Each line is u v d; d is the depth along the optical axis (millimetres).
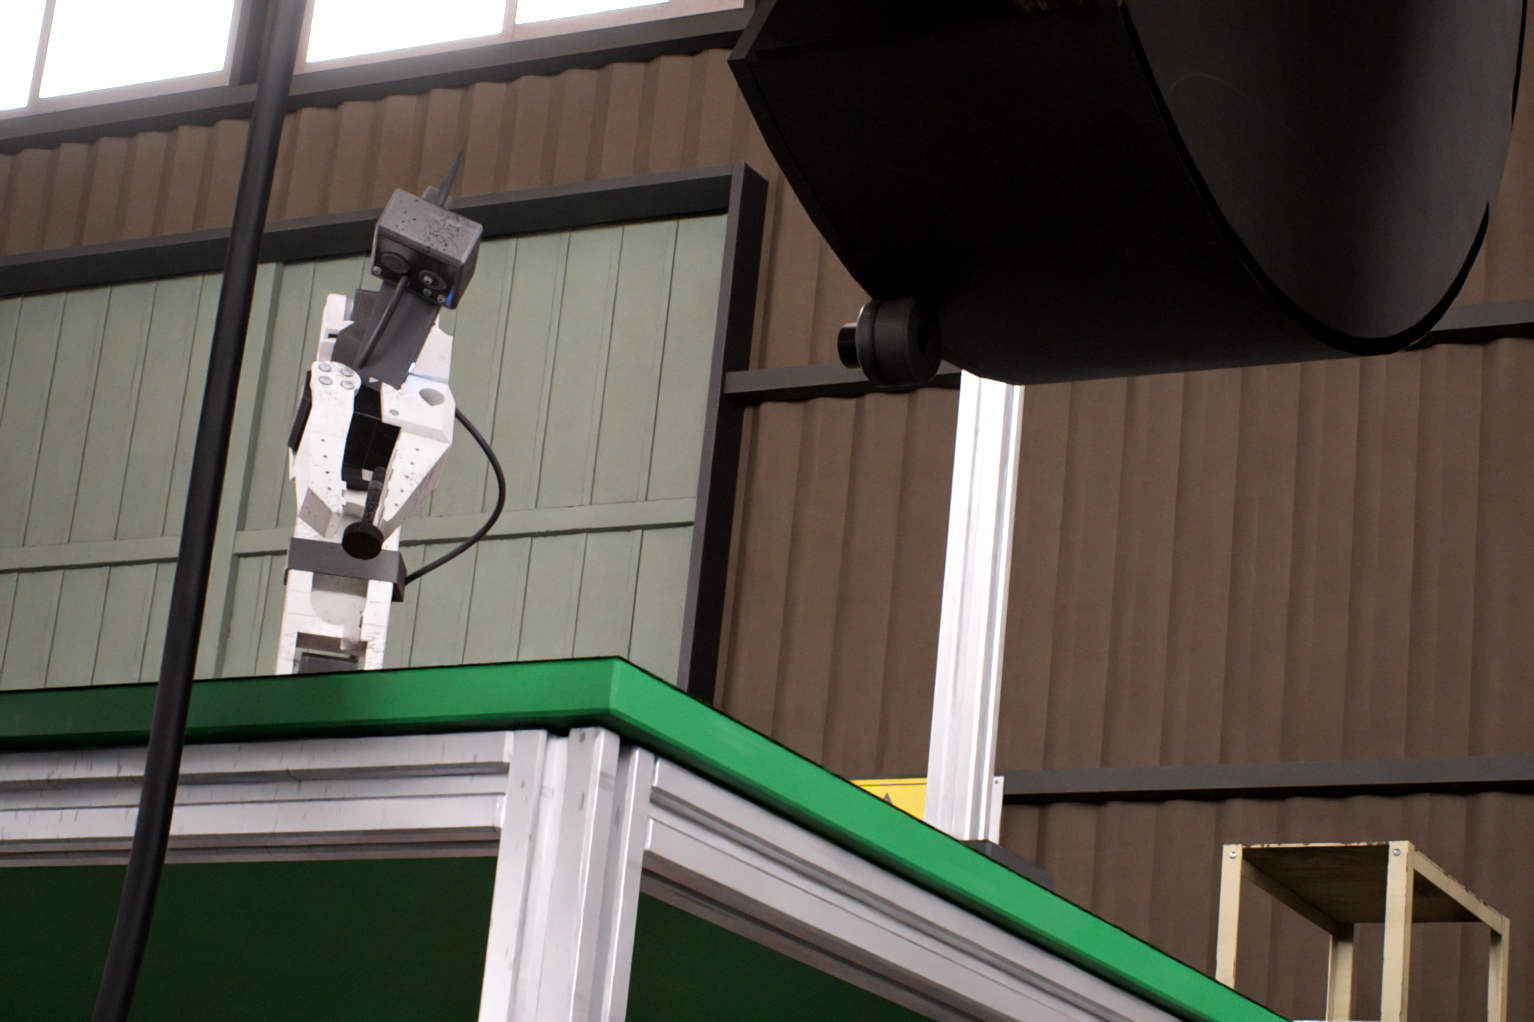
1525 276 7217
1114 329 766
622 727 1074
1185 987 1436
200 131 9153
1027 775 7291
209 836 1133
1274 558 7290
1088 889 7257
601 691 1061
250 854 1150
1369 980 6887
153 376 9087
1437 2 865
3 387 9324
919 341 758
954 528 1380
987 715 1360
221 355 760
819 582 7793
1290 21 762
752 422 8032
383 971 1541
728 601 7907
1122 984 1400
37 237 9324
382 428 1510
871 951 1216
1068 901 1343
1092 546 7491
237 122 9092
